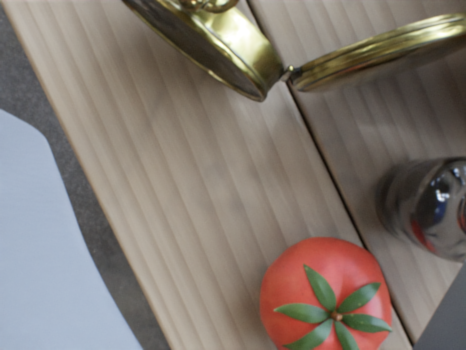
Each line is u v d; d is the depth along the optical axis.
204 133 0.290
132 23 0.288
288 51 0.289
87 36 0.288
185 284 0.292
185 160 0.290
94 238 1.131
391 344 0.294
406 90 0.290
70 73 0.288
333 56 0.222
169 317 0.292
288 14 0.289
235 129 0.290
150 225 0.291
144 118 0.289
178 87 0.289
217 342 0.293
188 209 0.291
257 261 0.292
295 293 0.250
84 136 0.289
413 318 0.294
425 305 0.293
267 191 0.291
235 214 0.291
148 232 0.291
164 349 1.139
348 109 0.290
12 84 1.121
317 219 0.292
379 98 0.290
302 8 0.289
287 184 0.291
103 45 0.288
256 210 0.291
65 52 0.288
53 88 0.288
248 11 0.289
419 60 0.231
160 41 0.288
